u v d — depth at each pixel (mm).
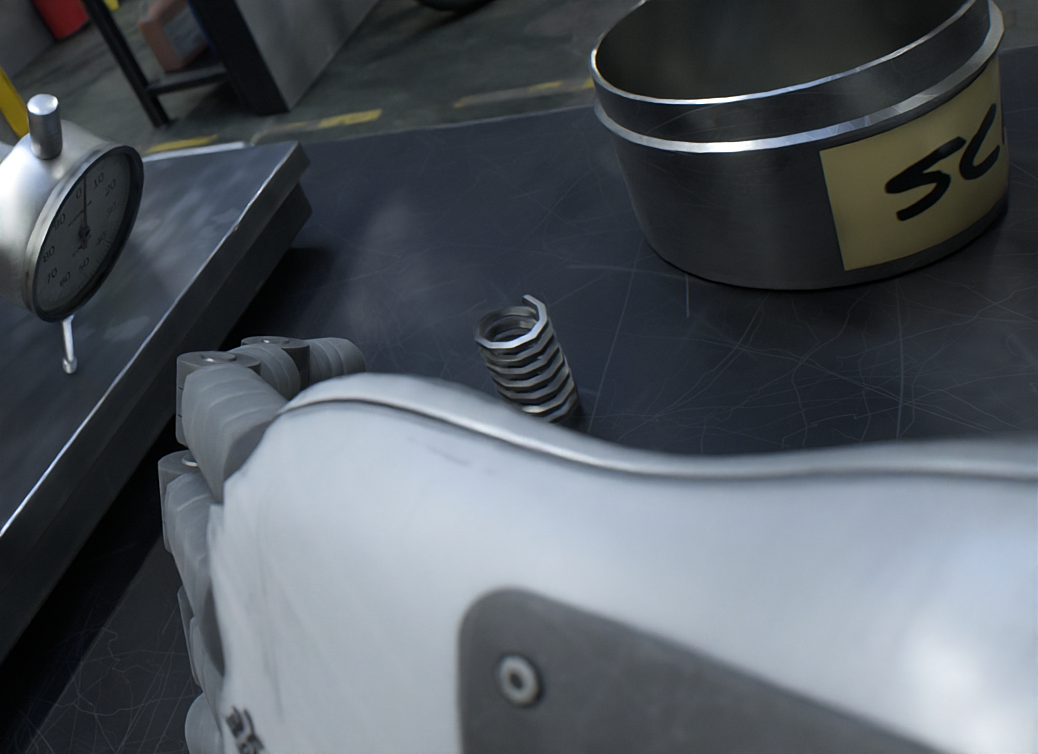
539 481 64
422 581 65
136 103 3495
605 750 52
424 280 342
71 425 299
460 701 61
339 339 156
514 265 323
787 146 226
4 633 276
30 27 5205
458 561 64
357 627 70
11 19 5114
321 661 74
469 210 364
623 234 307
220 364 125
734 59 298
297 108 2641
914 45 210
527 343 241
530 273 315
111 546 313
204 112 3020
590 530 59
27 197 234
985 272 228
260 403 102
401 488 71
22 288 239
